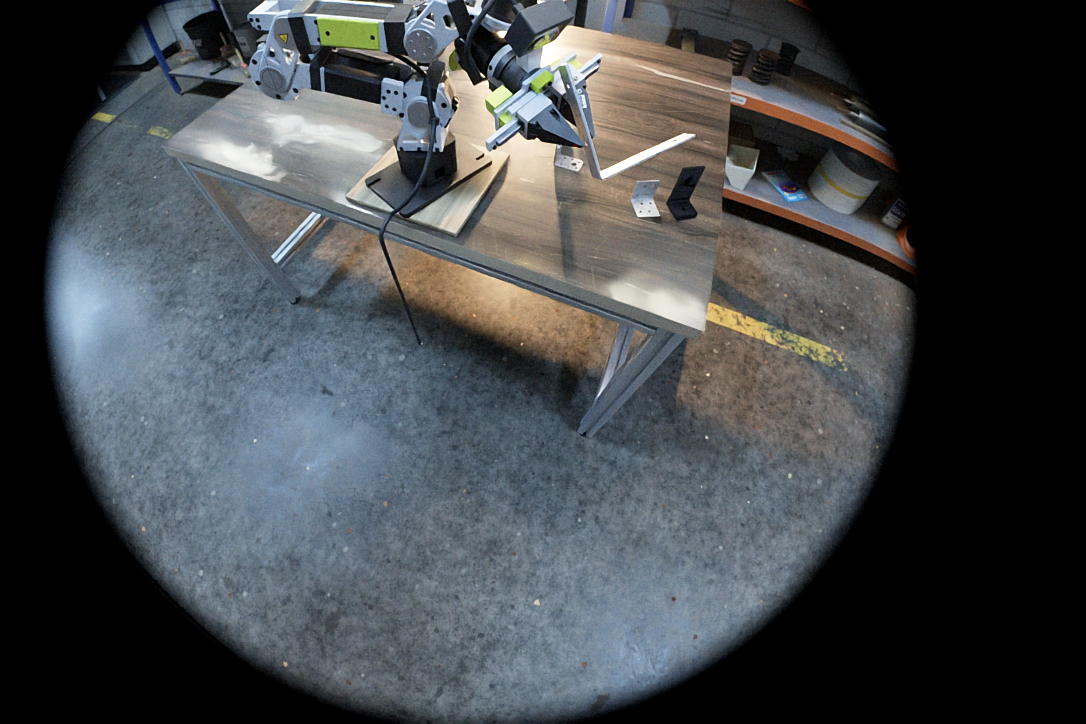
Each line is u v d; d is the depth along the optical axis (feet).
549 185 2.264
